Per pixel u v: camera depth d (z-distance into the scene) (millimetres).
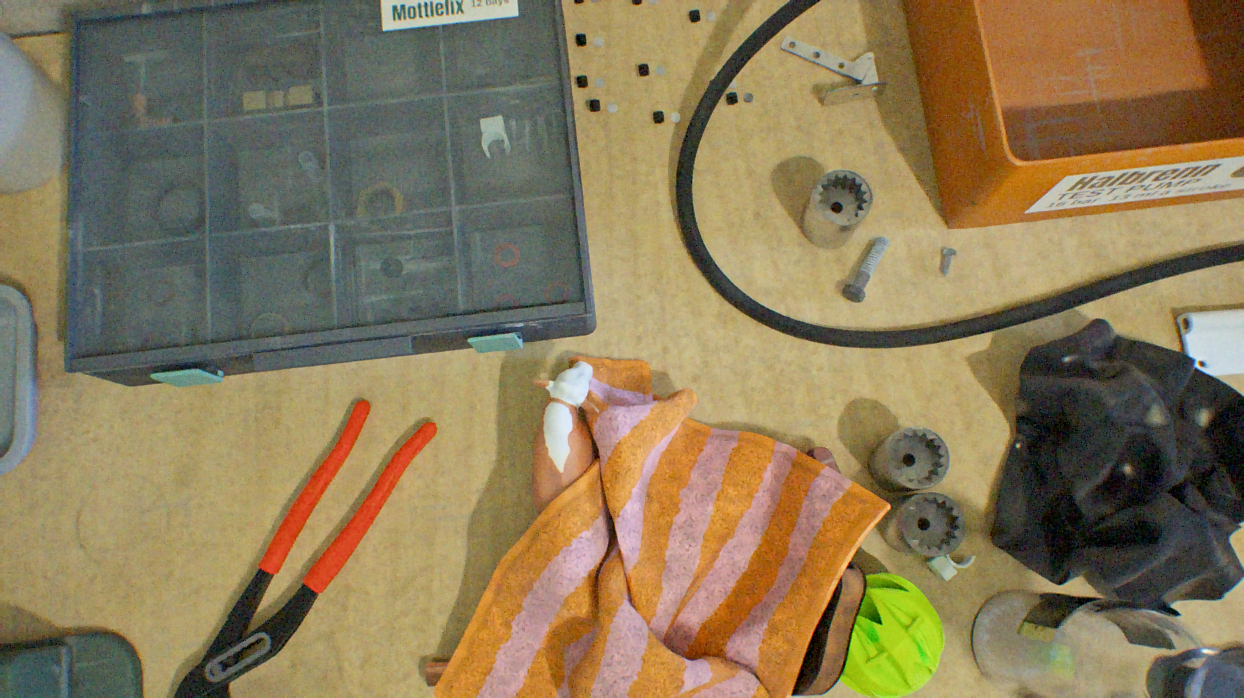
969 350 600
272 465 592
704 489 546
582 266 550
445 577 576
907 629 498
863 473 585
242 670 551
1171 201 602
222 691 553
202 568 580
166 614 574
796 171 628
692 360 602
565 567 501
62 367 608
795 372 599
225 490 589
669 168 630
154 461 594
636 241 619
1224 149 516
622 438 519
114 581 579
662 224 621
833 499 505
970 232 616
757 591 534
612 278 614
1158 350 571
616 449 517
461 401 599
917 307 606
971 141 553
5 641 572
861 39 647
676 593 524
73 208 564
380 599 574
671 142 634
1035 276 609
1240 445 557
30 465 595
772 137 633
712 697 522
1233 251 598
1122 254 611
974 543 574
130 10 591
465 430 595
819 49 641
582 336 606
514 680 545
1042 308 592
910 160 628
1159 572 527
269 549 568
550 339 602
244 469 592
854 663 501
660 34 651
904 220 619
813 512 511
